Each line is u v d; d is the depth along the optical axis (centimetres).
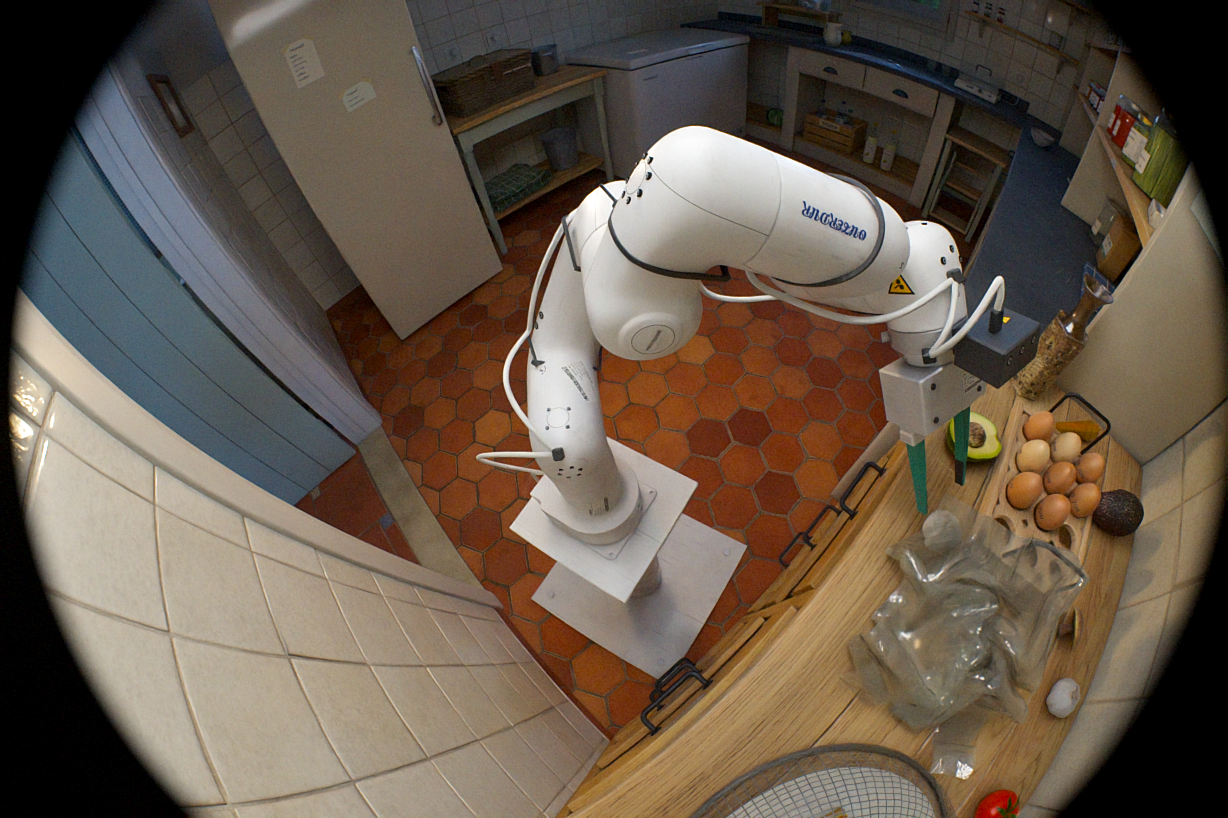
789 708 32.8
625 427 156.3
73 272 44.6
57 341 15.9
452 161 154.9
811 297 30.8
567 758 64.2
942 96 157.8
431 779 32.1
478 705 58.1
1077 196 77.0
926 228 26.8
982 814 17.6
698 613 115.6
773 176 20.1
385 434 166.4
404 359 189.8
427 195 156.9
